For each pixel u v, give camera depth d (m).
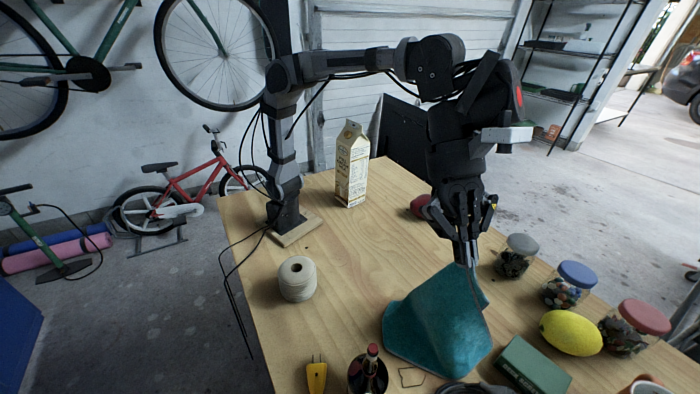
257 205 0.836
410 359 0.476
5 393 1.058
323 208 0.834
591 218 2.237
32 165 1.630
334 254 0.679
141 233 1.834
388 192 0.920
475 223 0.361
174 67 1.729
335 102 2.389
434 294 0.431
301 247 0.695
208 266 1.695
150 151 1.909
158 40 1.365
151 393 1.134
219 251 1.802
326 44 2.083
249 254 0.663
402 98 2.757
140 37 1.575
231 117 2.065
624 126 4.230
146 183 2.006
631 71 3.308
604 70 2.653
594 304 0.584
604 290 1.644
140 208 2.082
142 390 1.142
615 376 0.467
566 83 3.207
